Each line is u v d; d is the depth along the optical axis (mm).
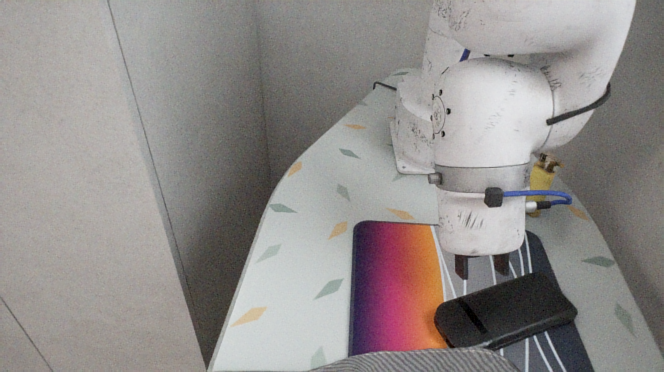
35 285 753
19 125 543
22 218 650
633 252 627
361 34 980
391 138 663
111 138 537
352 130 680
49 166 579
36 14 451
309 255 481
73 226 646
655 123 603
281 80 1073
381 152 635
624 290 447
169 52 592
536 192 349
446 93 359
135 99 521
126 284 716
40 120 534
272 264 471
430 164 590
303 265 470
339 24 973
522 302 413
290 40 1009
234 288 993
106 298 749
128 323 788
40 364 932
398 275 457
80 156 561
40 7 446
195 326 776
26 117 534
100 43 462
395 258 475
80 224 641
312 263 472
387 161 618
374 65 1020
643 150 624
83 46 466
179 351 824
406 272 460
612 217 688
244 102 947
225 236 897
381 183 579
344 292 443
